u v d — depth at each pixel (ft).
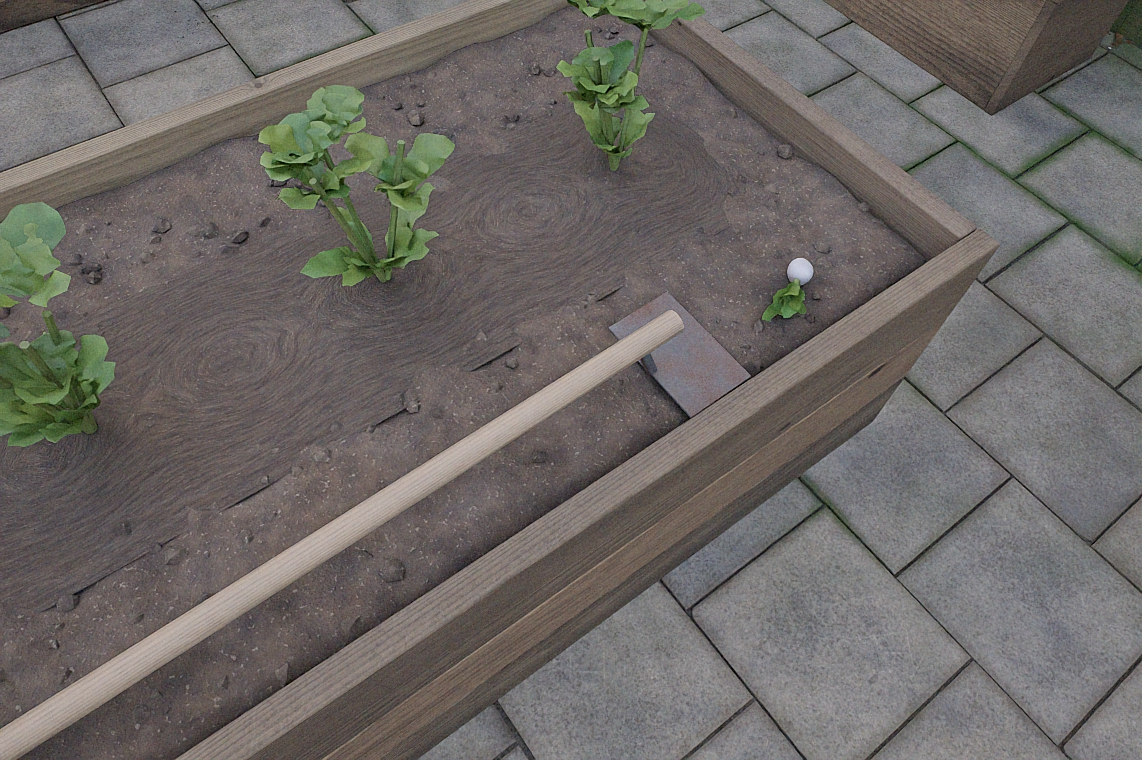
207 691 2.304
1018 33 5.514
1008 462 4.376
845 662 3.750
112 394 2.783
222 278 3.111
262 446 2.722
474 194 3.391
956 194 5.503
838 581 3.963
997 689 3.716
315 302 3.038
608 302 3.160
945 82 6.148
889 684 3.705
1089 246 5.292
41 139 5.406
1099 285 5.108
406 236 2.931
